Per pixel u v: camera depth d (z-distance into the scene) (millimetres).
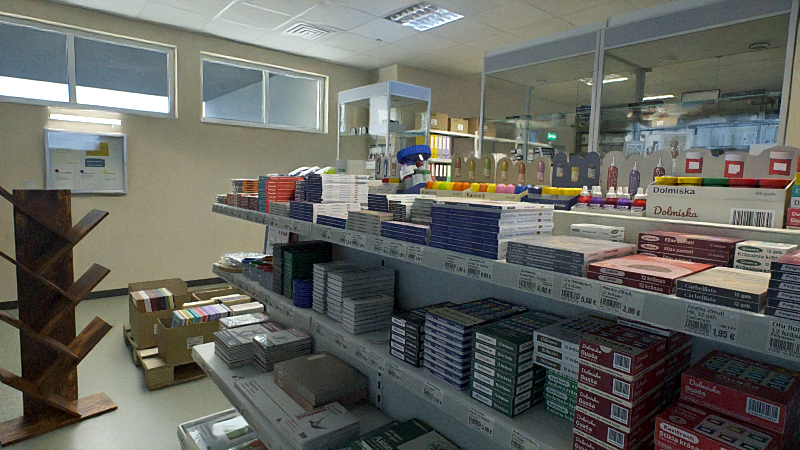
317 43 5256
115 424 2378
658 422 631
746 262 693
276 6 4142
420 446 1291
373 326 1294
